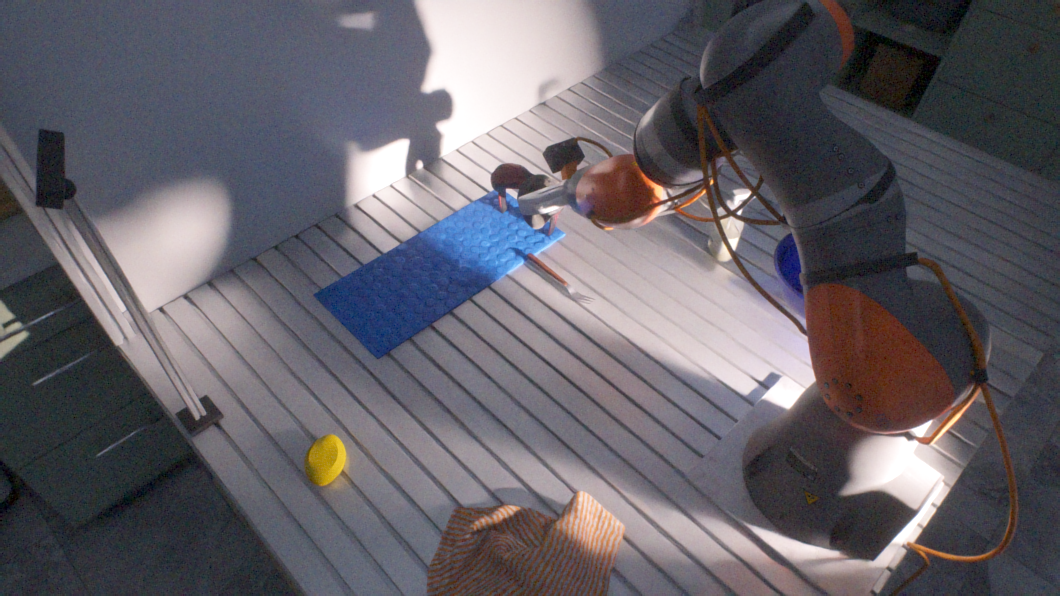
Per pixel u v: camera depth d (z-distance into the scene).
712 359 1.386
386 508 1.167
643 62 2.121
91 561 1.872
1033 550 1.947
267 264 1.532
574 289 1.492
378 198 1.690
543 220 1.533
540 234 1.607
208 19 1.192
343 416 1.282
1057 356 2.394
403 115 1.625
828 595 1.083
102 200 1.237
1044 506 2.033
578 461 1.232
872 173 0.850
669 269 1.547
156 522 1.944
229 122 1.324
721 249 1.538
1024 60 2.567
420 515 1.173
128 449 1.808
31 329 1.444
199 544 1.906
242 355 1.369
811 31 0.832
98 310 1.305
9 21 1.003
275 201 1.502
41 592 1.819
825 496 1.073
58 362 1.529
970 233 1.644
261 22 1.261
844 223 0.859
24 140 1.099
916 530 1.163
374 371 1.350
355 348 1.385
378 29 1.445
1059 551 1.947
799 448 1.072
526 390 1.328
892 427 0.870
